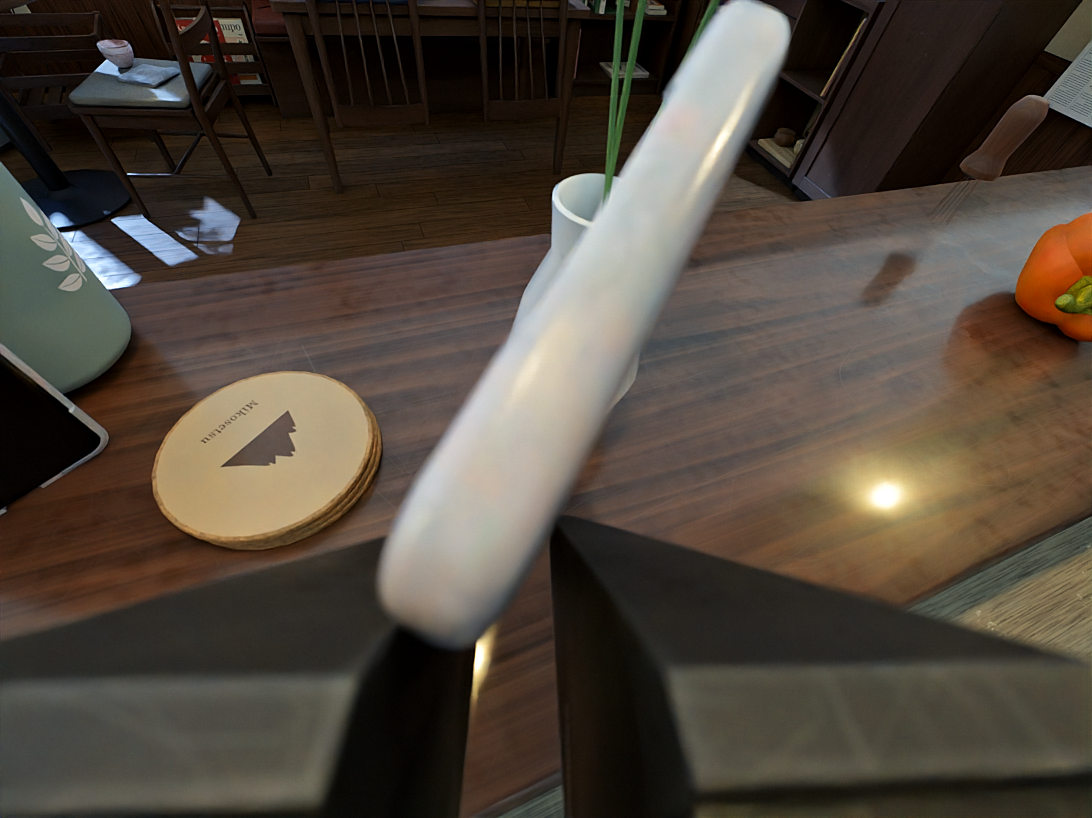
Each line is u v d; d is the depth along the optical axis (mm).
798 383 287
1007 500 252
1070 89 1748
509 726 168
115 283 1672
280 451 209
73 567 183
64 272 202
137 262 1747
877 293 354
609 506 224
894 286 362
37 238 190
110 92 1600
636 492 230
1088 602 396
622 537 74
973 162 388
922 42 1856
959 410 289
